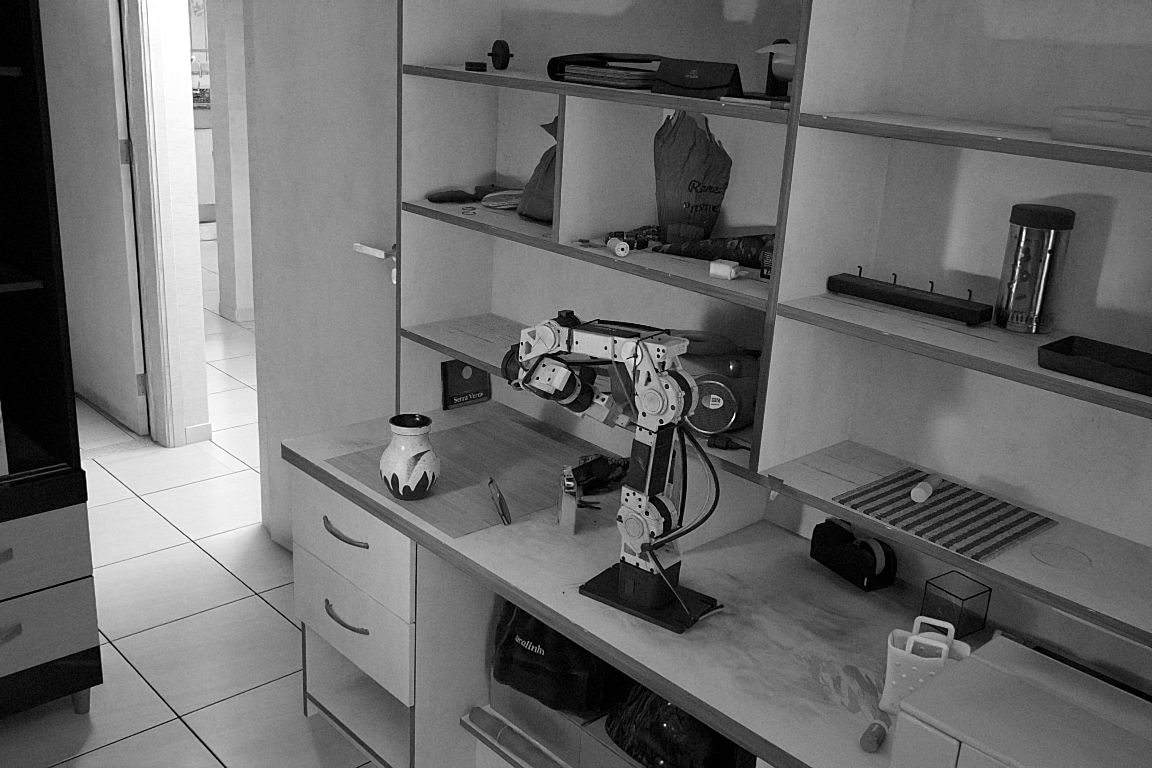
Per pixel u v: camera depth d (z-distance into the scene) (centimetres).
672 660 173.9
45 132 227.2
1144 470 168.6
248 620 314.9
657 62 225.3
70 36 416.6
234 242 588.6
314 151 303.2
